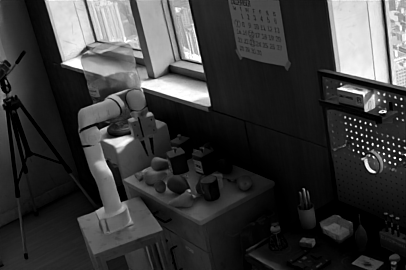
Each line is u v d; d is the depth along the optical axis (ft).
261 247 8.608
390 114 7.384
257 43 9.144
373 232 8.386
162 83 12.358
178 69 12.511
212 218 9.870
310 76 8.619
